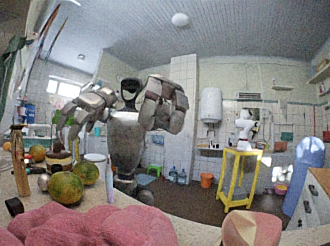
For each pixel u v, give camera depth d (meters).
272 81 1.790
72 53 2.077
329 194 0.170
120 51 2.322
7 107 0.505
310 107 1.358
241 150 1.249
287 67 1.607
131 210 0.133
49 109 2.400
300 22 0.679
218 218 1.106
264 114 1.785
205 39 1.825
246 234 0.073
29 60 1.058
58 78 2.569
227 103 2.215
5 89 0.267
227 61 2.241
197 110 2.419
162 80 0.230
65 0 0.690
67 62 2.431
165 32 1.747
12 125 0.100
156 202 1.469
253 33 1.359
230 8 1.032
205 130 2.380
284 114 1.662
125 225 0.098
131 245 0.074
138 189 0.585
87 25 1.349
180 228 0.160
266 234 0.064
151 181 2.171
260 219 0.090
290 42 1.155
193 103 2.248
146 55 2.531
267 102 1.842
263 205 1.188
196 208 1.356
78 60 2.307
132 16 1.345
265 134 1.832
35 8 0.275
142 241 0.083
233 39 1.657
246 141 1.344
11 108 0.657
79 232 0.077
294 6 0.516
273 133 1.698
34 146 0.264
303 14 0.527
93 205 0.182
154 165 2.603
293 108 1.566
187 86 2.327
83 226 0.086
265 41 1.427
